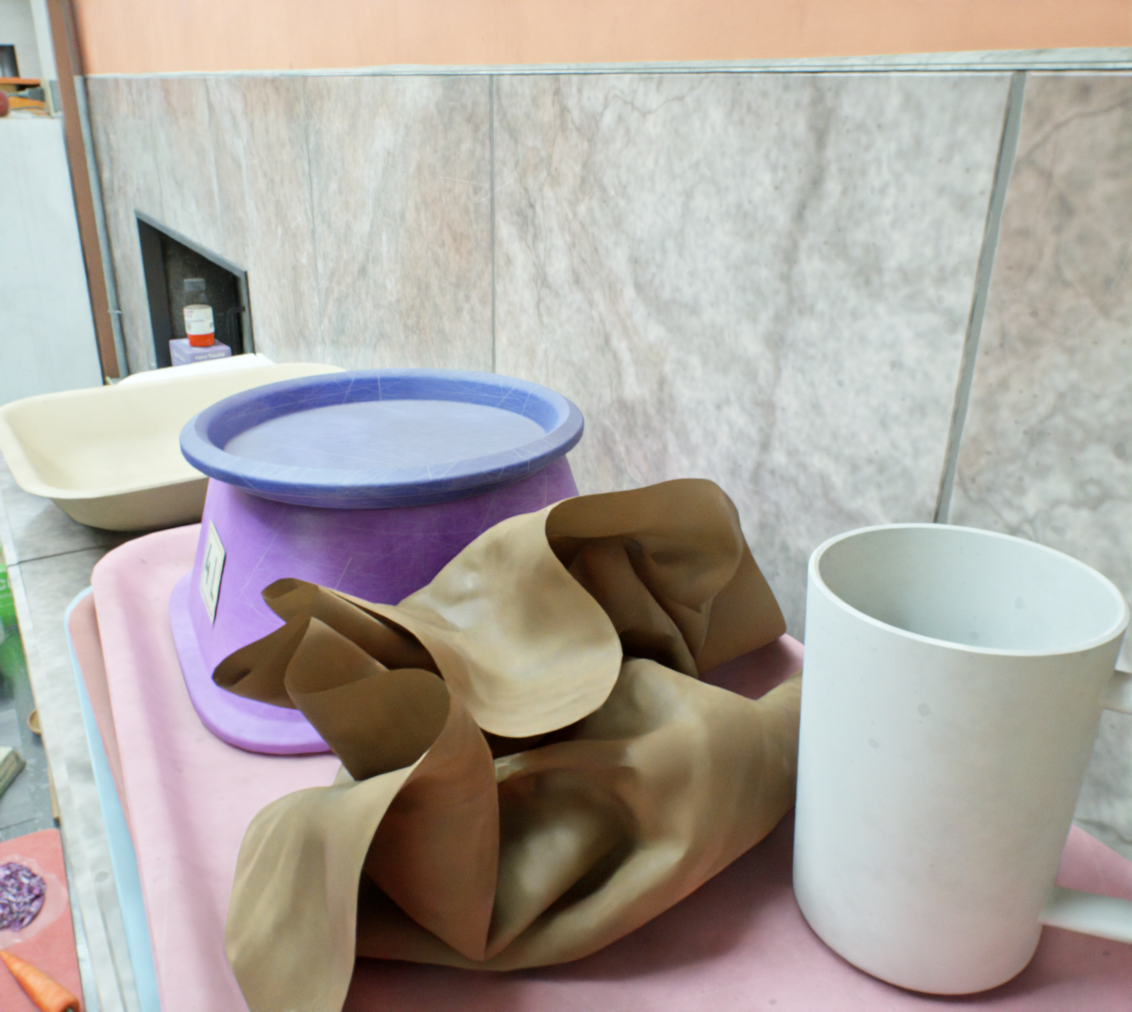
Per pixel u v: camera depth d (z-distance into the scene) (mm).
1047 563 255
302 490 308
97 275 2048
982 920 233
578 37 520
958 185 335
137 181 1633
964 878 228
